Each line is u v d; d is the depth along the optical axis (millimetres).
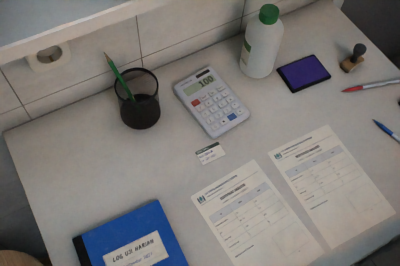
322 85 898
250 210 753
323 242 730
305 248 723
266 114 857
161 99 867
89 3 349
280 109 864
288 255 716
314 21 990
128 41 796
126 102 747
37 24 336
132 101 812
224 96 854
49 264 1195
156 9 766
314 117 857
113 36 765
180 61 918
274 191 773
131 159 796
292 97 880
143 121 805
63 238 719
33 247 1342
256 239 728
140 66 876
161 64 908
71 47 734
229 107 845
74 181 770
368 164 808
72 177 774
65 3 348
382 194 778
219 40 949
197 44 918
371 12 1244
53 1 349
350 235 737
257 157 807
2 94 740
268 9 776
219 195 765
